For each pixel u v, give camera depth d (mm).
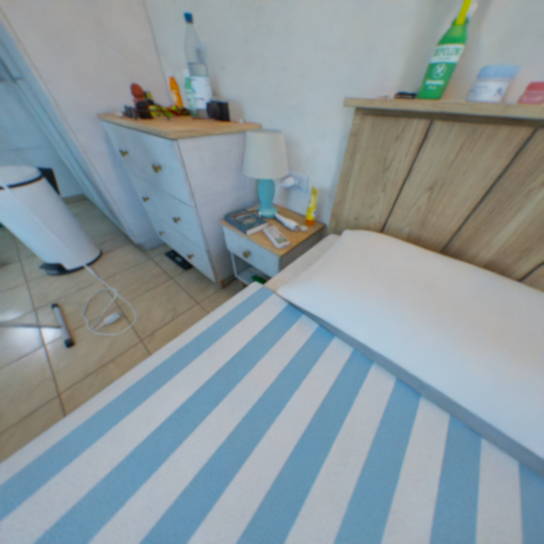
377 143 593
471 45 432
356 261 501
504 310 398
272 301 543
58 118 971
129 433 326
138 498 275
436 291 432
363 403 370
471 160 484
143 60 1053
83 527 255
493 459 317
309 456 313
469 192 516
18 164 1757
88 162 1078
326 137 731
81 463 297
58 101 912
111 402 357
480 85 397
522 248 505
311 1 566
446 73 423
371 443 327
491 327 368
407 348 370
